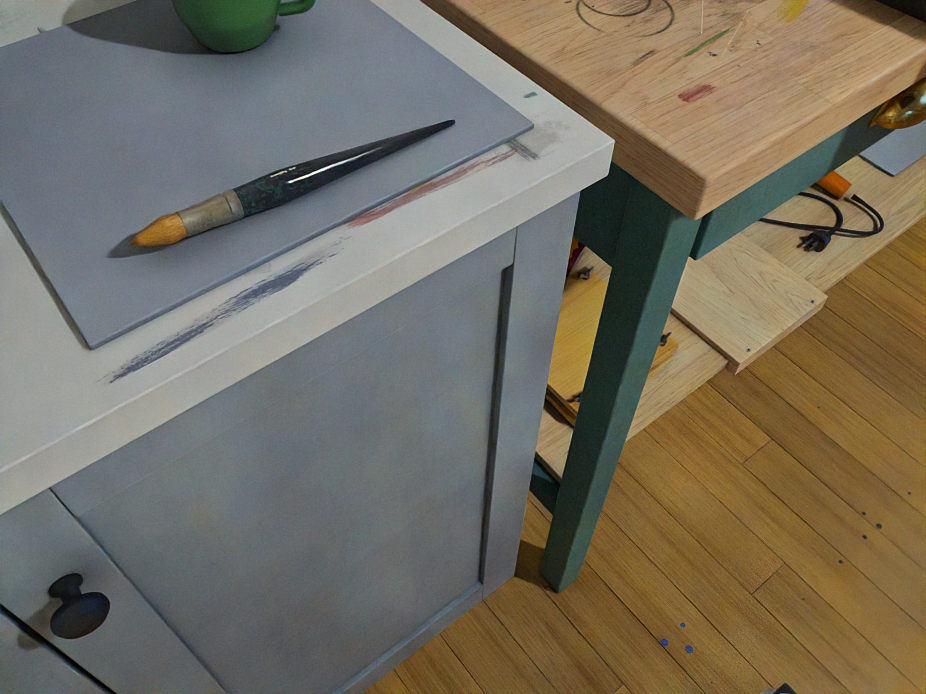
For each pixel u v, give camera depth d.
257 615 0.701
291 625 0.764
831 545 1.278
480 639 1.179
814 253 1.346
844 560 1.262
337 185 0.475
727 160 0.533
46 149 0.492
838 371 1.491
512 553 1.061
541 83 0.610
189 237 0.446
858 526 1.298
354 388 0.560
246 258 0.437
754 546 1.275
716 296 1.267
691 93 0.579
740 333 1.221
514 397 0.728
